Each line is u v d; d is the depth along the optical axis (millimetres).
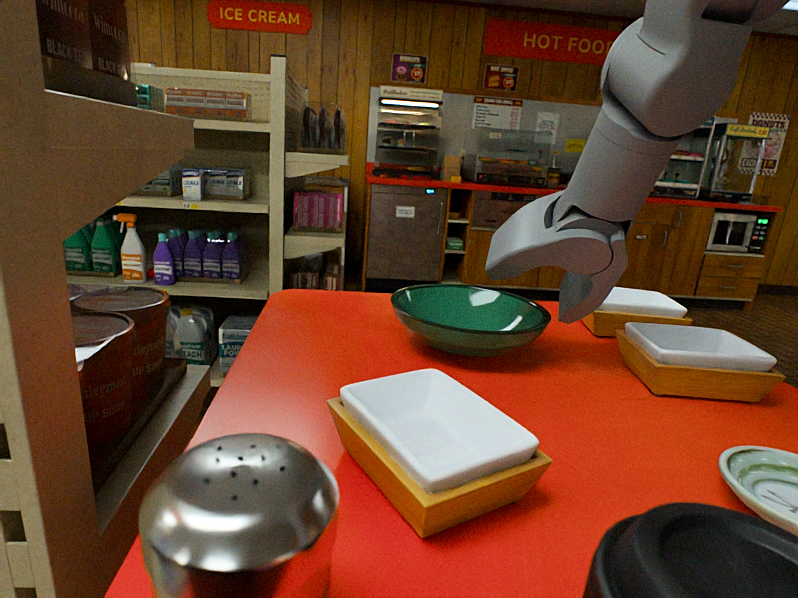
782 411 458
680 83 320
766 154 4492
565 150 4397
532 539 281
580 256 438
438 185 3702
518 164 3930
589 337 626
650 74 327
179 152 489
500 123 4298
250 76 2062
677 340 525
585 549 276
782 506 308
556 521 297
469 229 3842
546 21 4085
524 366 524
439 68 4158
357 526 283
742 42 309
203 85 2065
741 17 308
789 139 4462
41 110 234
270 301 685
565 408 438
